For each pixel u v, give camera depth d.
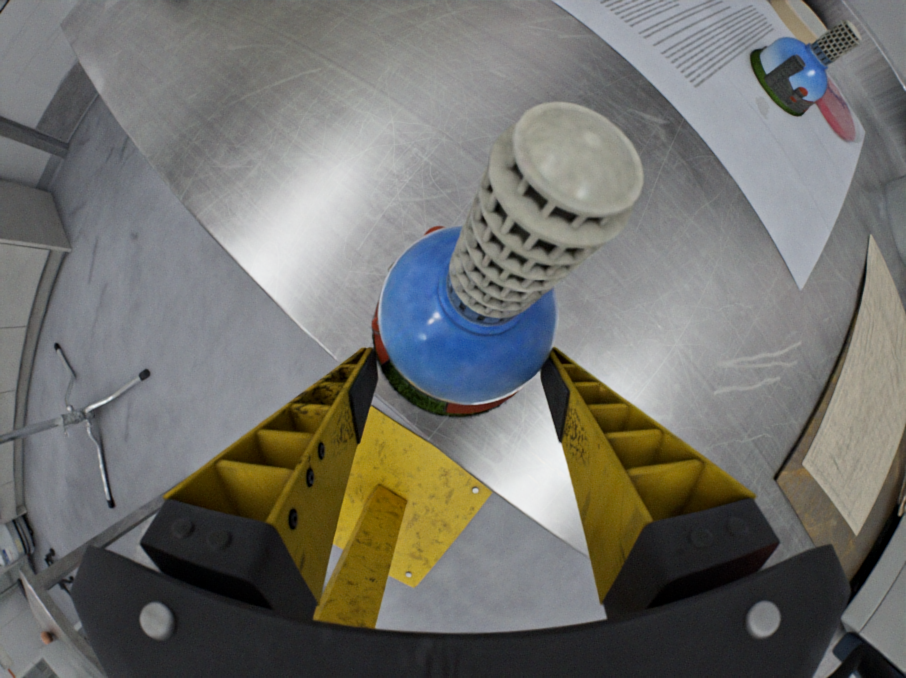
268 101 0.171
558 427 0.110
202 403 1.088
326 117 0.172
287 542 0.056
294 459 0.081
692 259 0.179
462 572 1.129
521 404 0.181
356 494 1.096
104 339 1.068
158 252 1.058
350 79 0.171
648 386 0.182
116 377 1.077
